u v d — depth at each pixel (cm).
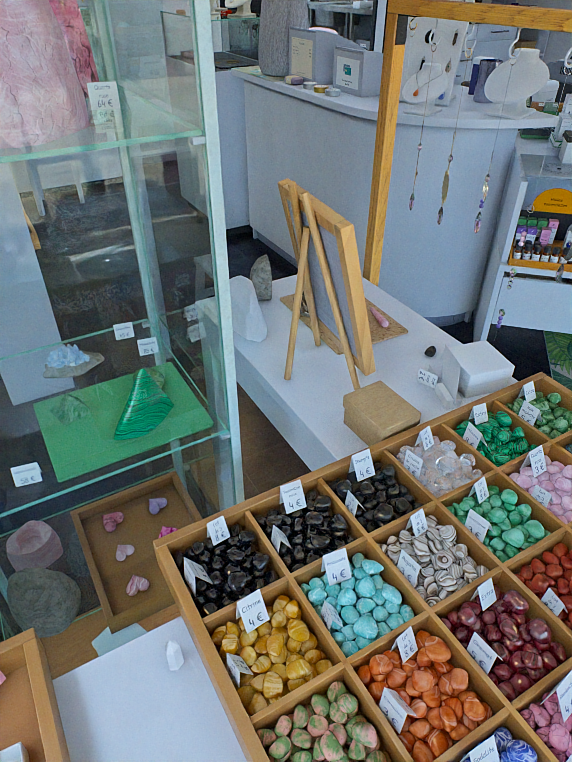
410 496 67.7
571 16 68.3
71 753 48.6
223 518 62.4
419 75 189.5
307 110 238.9
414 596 56.4
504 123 187.2
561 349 236.0
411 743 47.4
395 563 61.1
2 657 51.9
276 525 63.3
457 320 253.0
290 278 120.1
